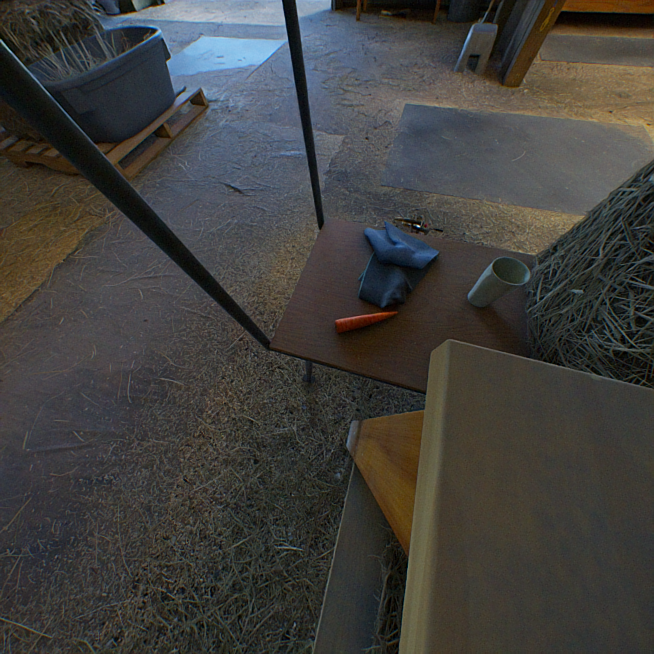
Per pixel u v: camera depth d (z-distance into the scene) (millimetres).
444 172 1363
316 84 1988
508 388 82
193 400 807
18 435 775
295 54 378
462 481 70
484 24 1892
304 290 568
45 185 1423
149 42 1330
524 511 67
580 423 76
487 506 67
